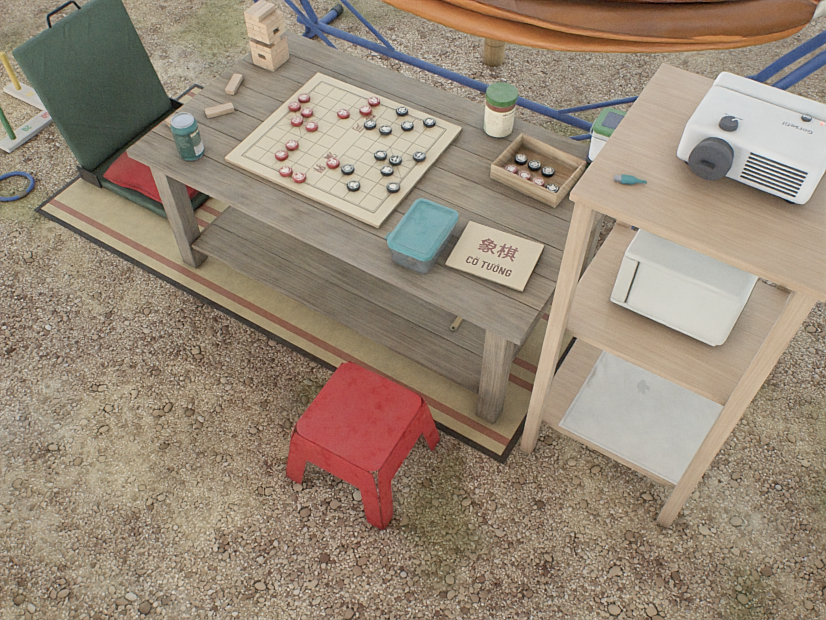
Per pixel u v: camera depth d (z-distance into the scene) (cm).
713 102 137.6
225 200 207.0
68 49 256.4
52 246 259.2
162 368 230.2
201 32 332.7
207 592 191.0
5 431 217.7
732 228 132.6
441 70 301.7
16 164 283.1
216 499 205.5
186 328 239.0
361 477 188.8
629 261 163.2
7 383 227.2
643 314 172.0
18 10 342.1
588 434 200.9
